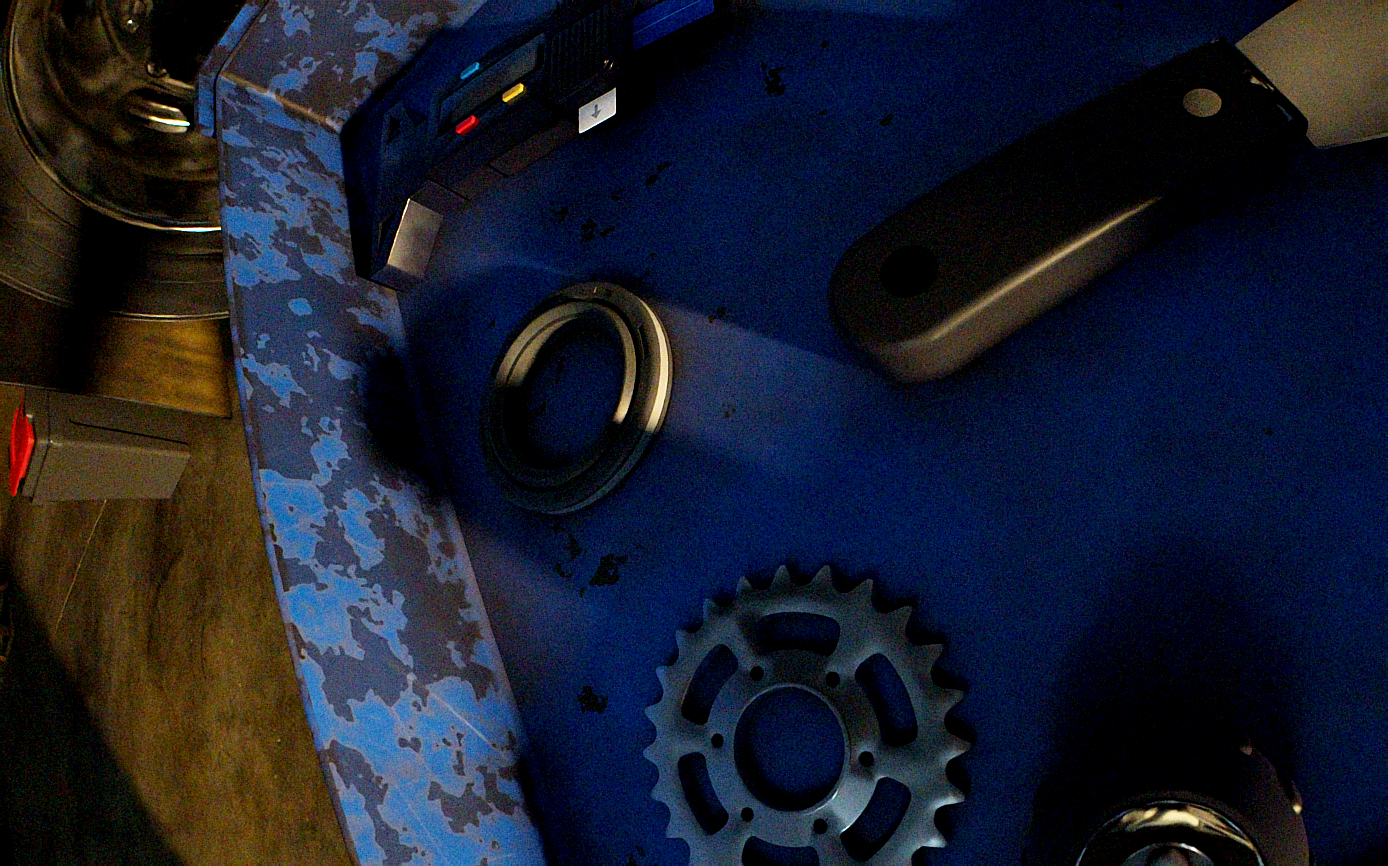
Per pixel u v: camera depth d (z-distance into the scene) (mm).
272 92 144
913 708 137
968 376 124
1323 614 108
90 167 576
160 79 609
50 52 413
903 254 108
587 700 173
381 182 158
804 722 151
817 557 143
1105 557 122
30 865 3280
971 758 139
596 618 168
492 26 148
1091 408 117
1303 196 91
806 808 150
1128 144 89
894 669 142
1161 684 122
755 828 156
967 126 111
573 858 184
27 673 2811
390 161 155
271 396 139
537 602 174
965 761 139
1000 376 122
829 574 139
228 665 1707
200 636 1766
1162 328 108
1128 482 117
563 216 151
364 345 168
